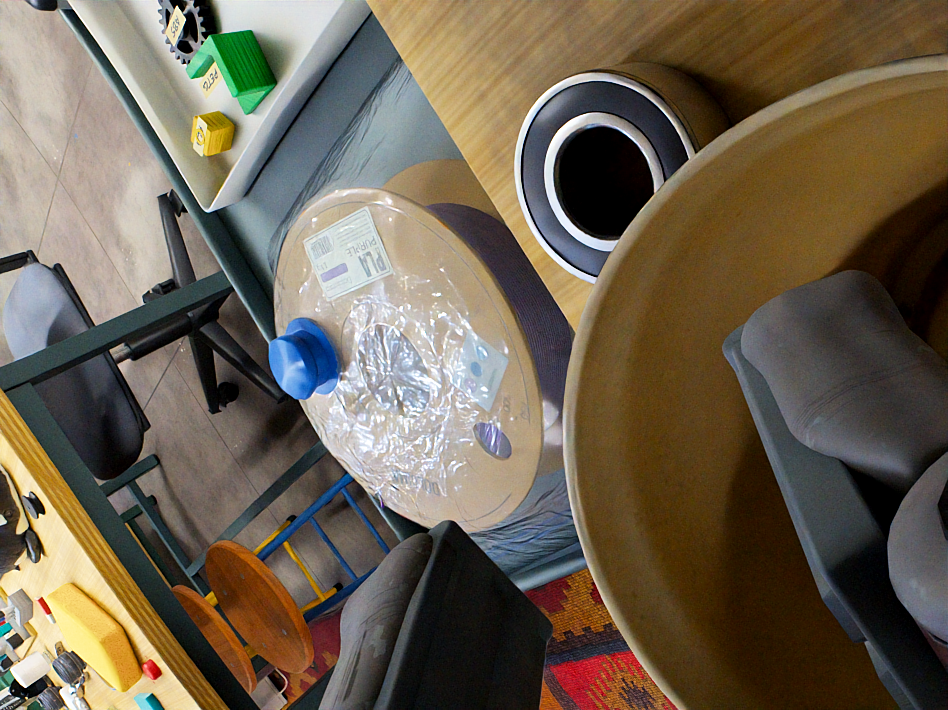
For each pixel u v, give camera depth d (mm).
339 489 1682
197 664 1245
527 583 549
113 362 1384
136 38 467
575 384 148
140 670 1241
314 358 431
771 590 211
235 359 1747
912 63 97
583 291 270
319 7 397
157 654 1154
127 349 1582
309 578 1963
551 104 211
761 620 206
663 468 186
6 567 1212
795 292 64
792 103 106
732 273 174
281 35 418
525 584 551
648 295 149
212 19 430
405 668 57
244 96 447
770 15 198
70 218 1988
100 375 1371
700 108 207
